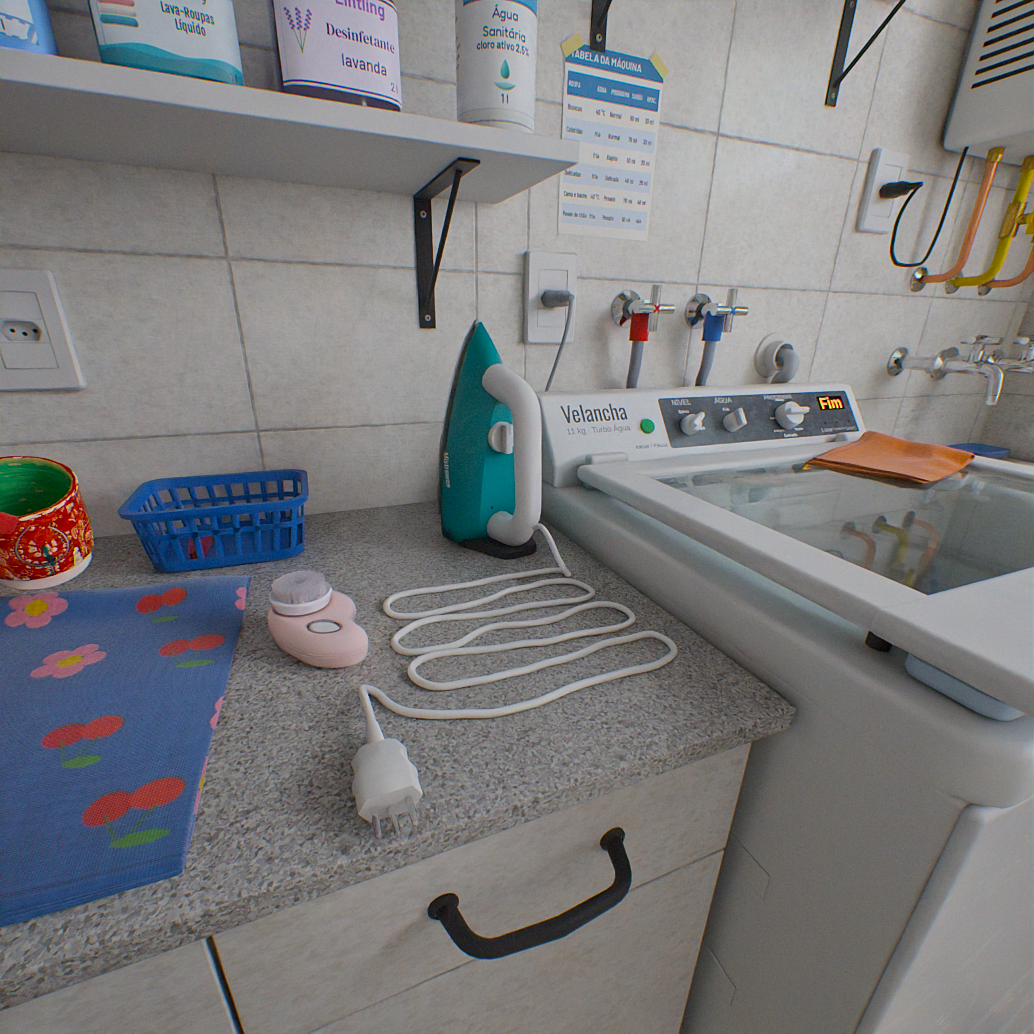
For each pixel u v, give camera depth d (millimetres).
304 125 425
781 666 400
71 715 359
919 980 365
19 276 537
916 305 1068
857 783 357
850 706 351
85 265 563
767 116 798
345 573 577
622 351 848
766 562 422
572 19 654
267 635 462
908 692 328
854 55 817
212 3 439
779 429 863
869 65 833
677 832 424
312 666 422
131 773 315
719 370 937
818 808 389
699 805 422
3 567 423
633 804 386
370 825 290
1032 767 284
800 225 892
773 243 884
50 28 431
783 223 878
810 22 771
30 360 564
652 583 537
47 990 230
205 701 376
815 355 1012
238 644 448
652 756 341
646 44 697
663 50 708
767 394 873
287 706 378
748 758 448
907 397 1161
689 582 483
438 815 297
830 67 809
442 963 367
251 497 673
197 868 266
